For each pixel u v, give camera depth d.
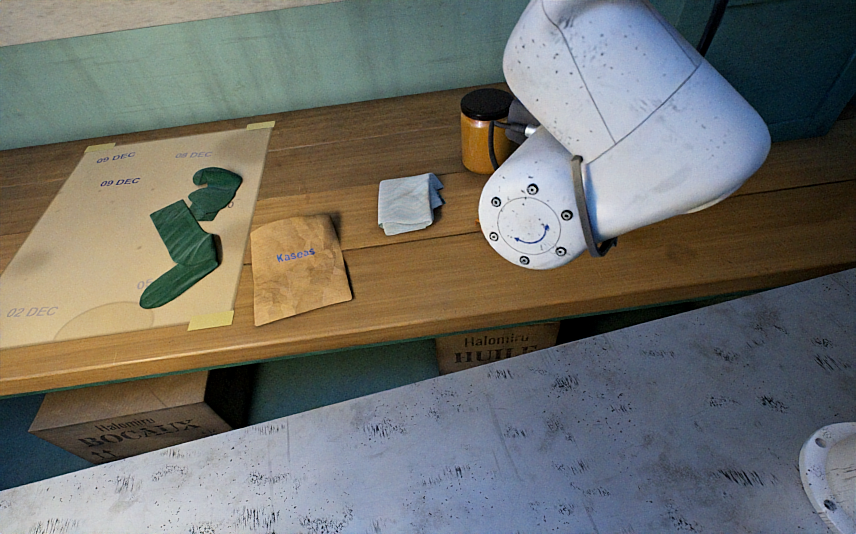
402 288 0.617
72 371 0.576
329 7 0.833
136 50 0.852
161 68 0.881
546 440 0.437
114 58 0.858
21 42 0.821
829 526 0.369
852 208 0.644
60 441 1.048
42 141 0.967
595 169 0.235
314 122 0.931
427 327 0.589
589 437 0.435
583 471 0.415
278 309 0.600
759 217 0.648
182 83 0.907
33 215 0.801
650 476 0.408
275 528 0.406
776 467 0.404
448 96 0.955
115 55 0.854
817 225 0.628
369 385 1.258
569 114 0.222
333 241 0.681
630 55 0.201
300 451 0.450
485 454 0.433
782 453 0.411
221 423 1.100
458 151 0.820
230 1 0.809
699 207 0.229
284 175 0.817
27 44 0.823
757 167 0.211
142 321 0.617
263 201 0.771
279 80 0.925
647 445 0.426
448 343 1.048
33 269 0.706
